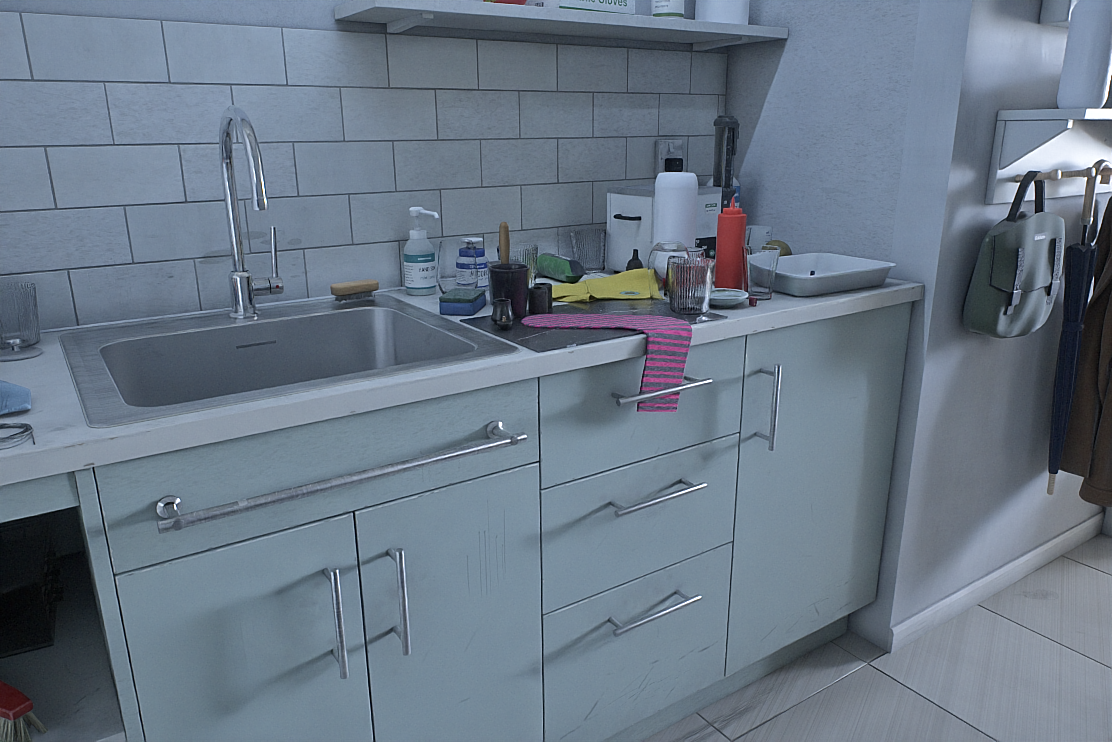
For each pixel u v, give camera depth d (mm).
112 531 940
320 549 1095
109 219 1376
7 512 877
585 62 1824
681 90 1996
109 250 1388
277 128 1492
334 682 1157
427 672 1246
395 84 1595
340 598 1081
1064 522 2372
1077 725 1712
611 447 1349
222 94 1427
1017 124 1645
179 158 1415
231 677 1067
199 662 1037
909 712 1755
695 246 1779
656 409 1345
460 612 1254
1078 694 1805
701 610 1587
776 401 1493
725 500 1547
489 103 1717
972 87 1602
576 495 1331
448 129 1679
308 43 1487
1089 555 2387
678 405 1414
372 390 1059
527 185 1818
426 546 1189
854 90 1774
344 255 1620
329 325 1491
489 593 1277
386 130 1607
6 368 1155
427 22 1555
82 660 1153
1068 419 2053
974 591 2121
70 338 1307
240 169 1473
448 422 1159
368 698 1197
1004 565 2208
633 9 1698
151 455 944
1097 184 1949
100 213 1367
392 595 1177
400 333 1497
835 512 1766
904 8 1648
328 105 1533
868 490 1819
